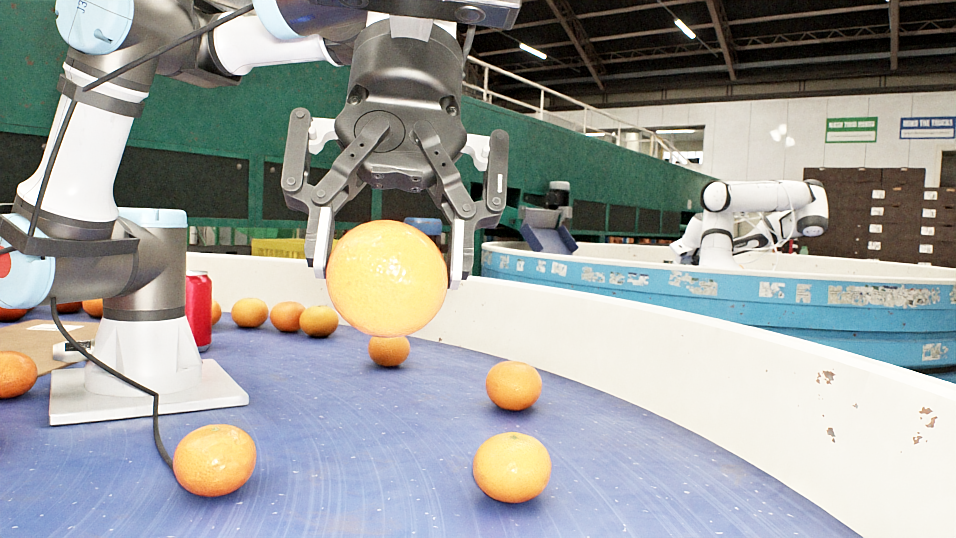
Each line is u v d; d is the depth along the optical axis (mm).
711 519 476
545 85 25560
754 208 2203
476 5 354
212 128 2041
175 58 590
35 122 1612
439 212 3059
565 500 501
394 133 388
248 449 477
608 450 619
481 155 398
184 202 1987
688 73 22257
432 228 2554
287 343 1051
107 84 541
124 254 636
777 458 572
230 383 745
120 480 489
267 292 1335
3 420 602
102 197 585
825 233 10336
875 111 18813
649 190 5372
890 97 18561
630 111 23443
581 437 654
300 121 380
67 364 822
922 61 18265
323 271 352
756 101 20818
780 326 1771
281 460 553
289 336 1111
